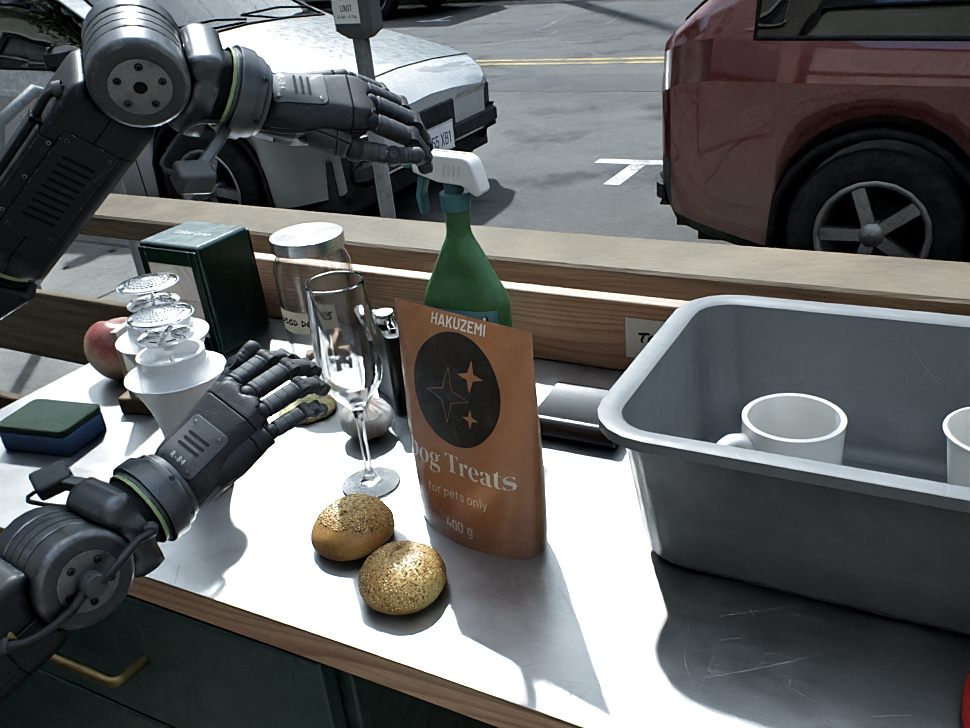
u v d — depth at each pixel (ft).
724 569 2.396
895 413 2.794
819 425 2.626
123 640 2.938
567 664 2.221
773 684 2.114
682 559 2.445
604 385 3.465
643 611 2.359
